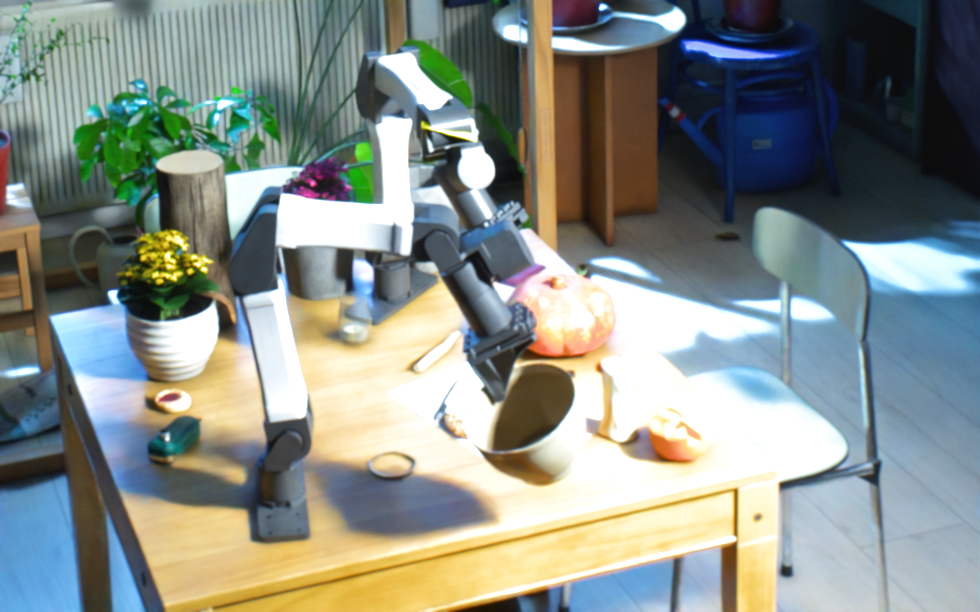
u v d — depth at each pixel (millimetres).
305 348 3166
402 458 2822
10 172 5275
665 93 5573
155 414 2985
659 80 5957
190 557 2609
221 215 3196
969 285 4898
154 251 3076
